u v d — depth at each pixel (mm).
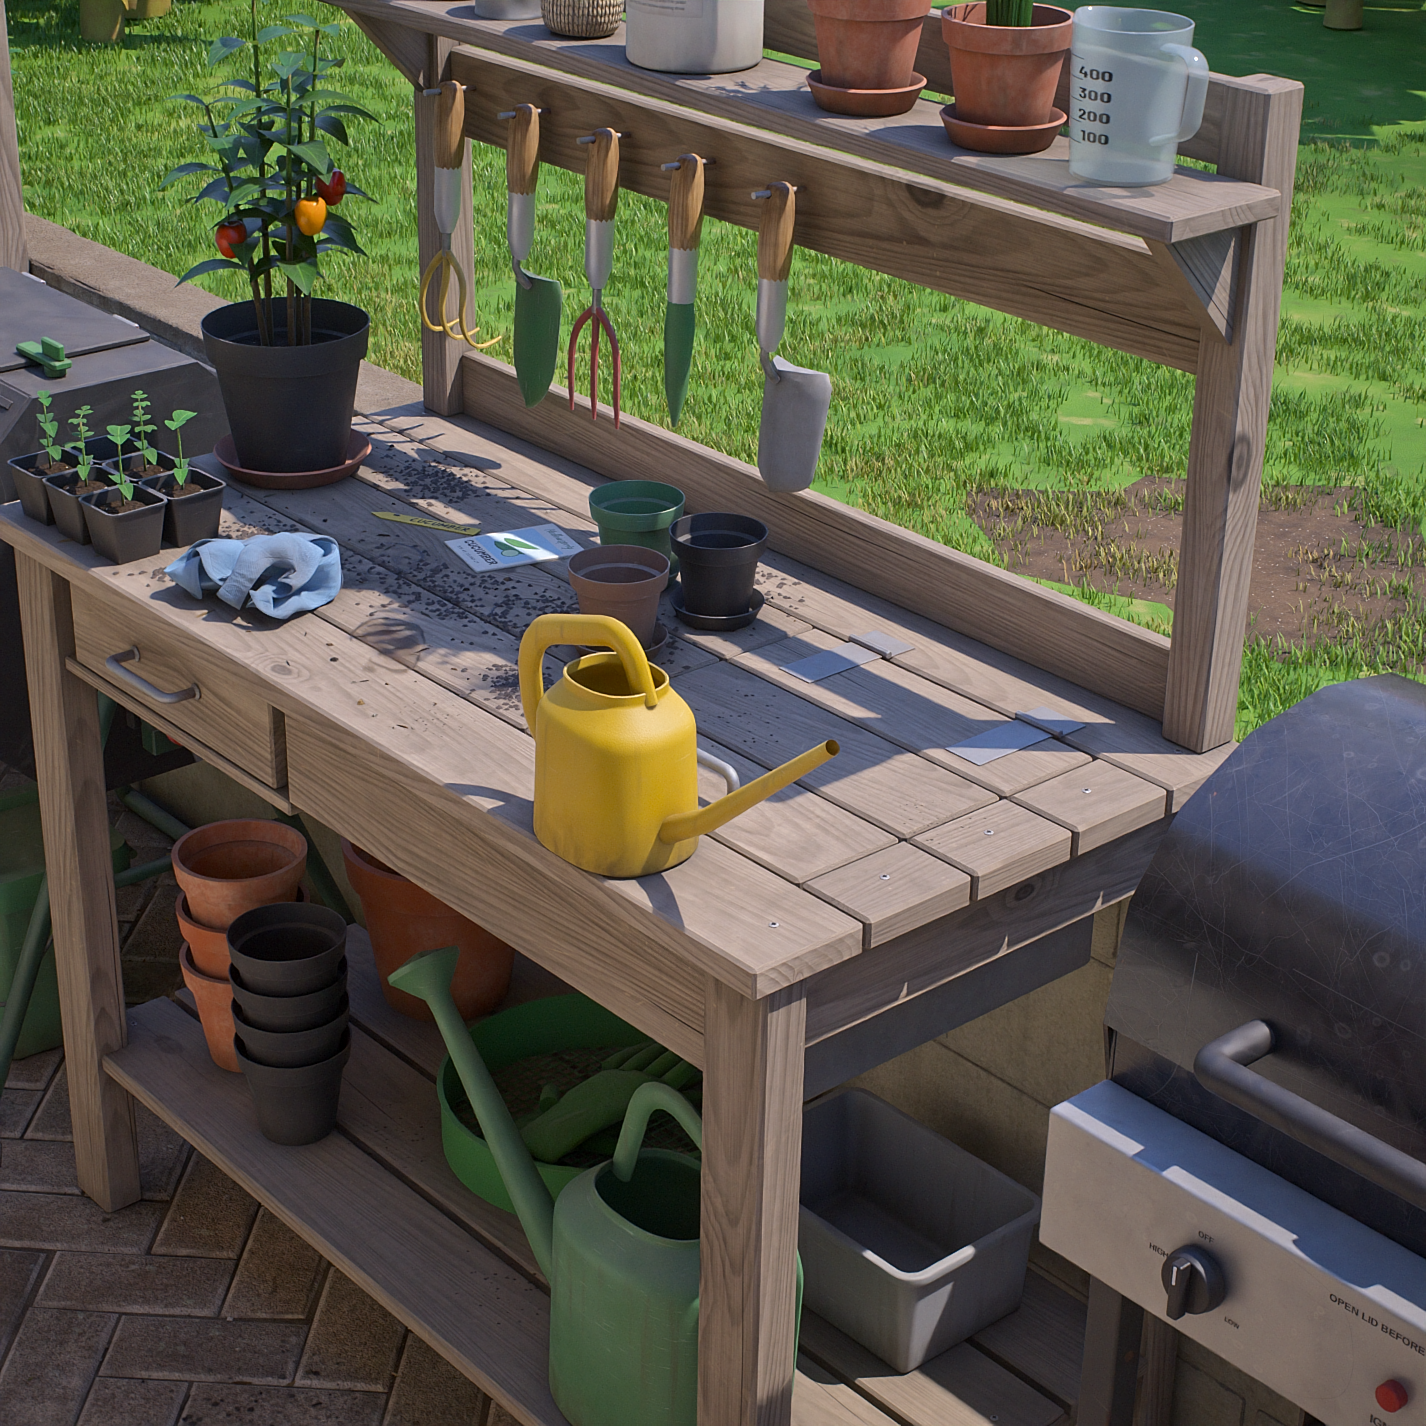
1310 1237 1691
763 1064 1989
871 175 2384
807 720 2299
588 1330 2339
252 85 2674
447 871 2273
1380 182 7242
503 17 2537
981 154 2112
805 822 2133
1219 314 2085
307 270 2650
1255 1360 1728
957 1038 2673
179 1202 3043
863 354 5816
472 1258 2625
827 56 2212
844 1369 2487
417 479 2798
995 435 5365
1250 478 2165
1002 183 2069
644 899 2019
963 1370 2488
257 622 2464
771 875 2055
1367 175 7256
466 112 2814
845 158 2416
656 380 5642
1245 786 1800
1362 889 1708
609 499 2563
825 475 5149
